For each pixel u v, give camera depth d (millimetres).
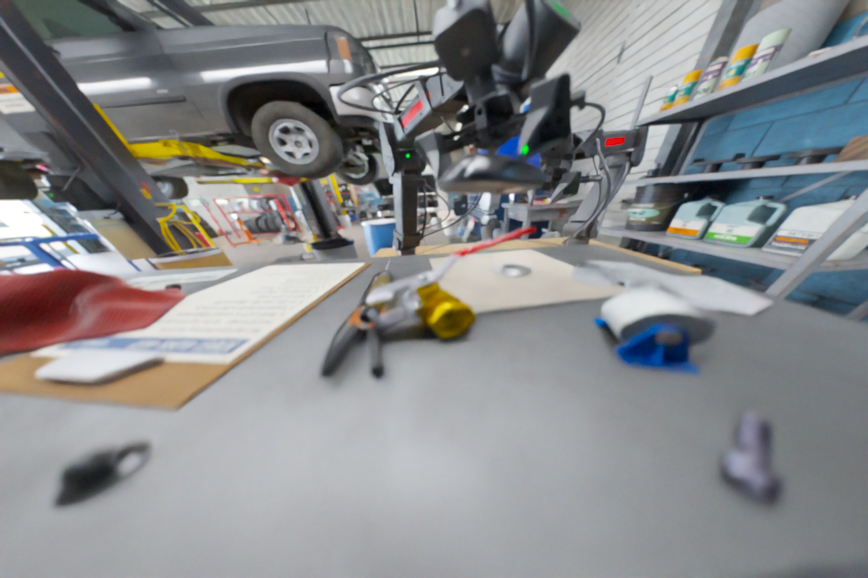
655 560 68
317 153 2118
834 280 943
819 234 785
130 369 162
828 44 901
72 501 91
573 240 665
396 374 148
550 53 201
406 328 200
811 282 1002
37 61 1325
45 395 149
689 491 83
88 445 115
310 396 136
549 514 79
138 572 73
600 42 1979
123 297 254
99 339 212
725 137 1244
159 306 265
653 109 1570
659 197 1321
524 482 89
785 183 1050
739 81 947
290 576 70
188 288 350
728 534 72
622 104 1816
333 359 143
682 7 1339
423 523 79
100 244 5646
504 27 205
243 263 3434
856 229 665
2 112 1376
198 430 119
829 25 841
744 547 69
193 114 1925
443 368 150
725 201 1271
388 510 83
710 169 1095
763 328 167
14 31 1290
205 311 256
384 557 72
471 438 106
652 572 66
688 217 1189
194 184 8024
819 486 82
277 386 145
